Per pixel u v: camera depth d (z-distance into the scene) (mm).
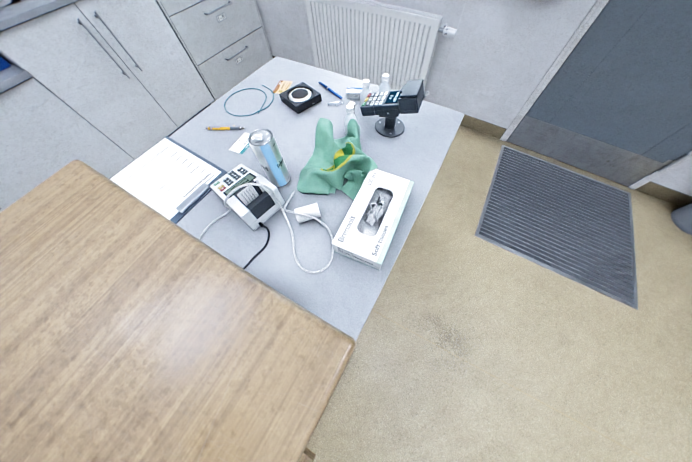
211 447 95
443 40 1396
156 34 1306
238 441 96
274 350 114
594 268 1231
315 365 110
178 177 620
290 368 110
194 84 1630
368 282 485
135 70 1295
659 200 1455
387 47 1515
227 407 102
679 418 903
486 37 1276
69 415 99
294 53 2022
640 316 1107
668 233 1335
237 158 656
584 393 958
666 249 1284
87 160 1275
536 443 881
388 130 697
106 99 1237
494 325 1103
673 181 1345
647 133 1227
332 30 1601
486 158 1631
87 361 110
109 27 1121
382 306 1154
